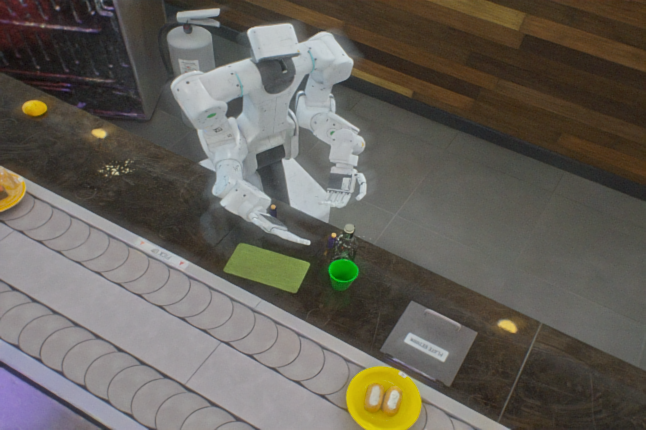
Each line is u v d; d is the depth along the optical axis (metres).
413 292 1.732
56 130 2.068
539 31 2.601
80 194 1.886
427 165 3.068
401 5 2.856
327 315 1.660
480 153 3.157
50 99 2.171
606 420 1.523
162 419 1.139
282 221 1.873
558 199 2.973
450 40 2.867
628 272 2.700
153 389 1.176
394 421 1.151
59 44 2.679
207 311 1.298
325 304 1.683
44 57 2.754
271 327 1.284
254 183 2.148
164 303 1.304
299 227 1.862
